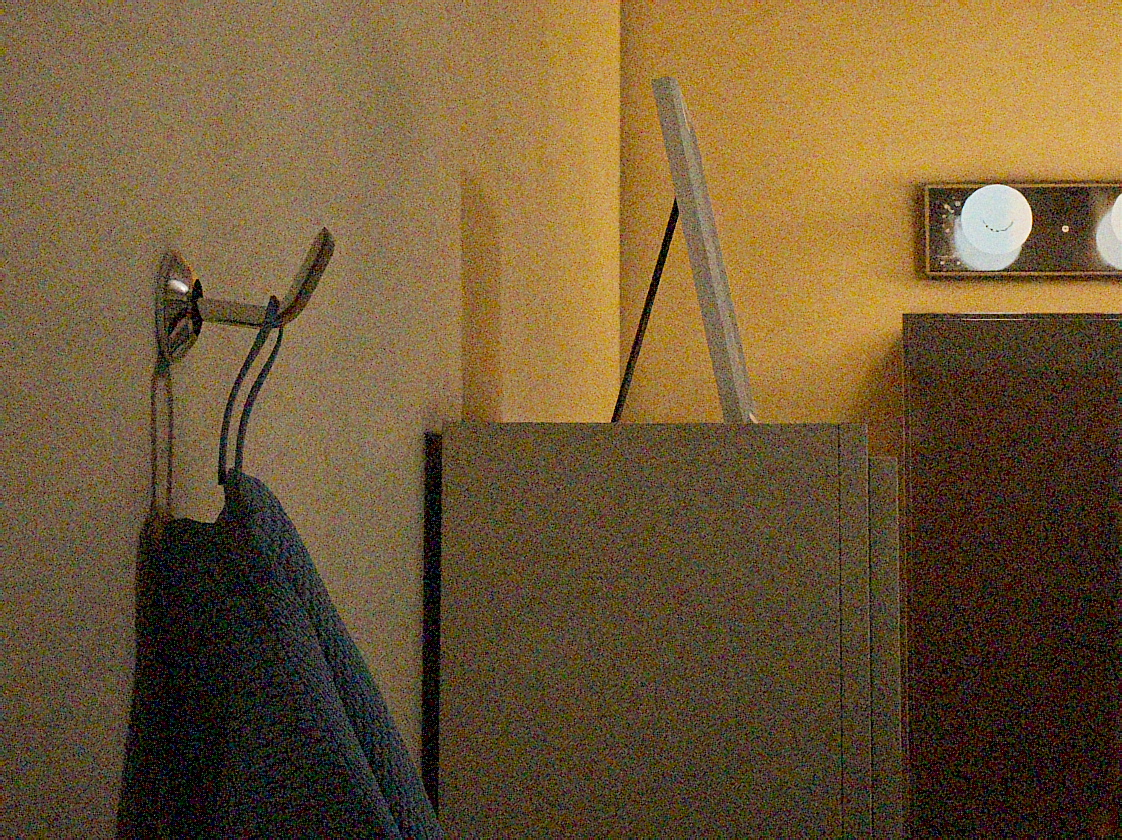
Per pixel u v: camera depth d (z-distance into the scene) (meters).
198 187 1.282
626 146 3.564
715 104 3.556
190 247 1.266
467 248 2.163
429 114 1.978
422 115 1.946
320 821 1.129
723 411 2.012
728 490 1.905
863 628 1.880
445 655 1.914
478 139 2.233
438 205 2.016
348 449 1.651
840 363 3.490
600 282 3.274
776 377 3.498
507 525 1.921
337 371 1.619
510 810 1.894
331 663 1.192
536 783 1.894
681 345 3.519
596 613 1.905
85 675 1.087
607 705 1.895
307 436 1.529
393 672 1.801
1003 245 3.327
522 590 1.914
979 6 3.530
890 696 1.893
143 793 1.173
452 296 2.080
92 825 1.095
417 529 1.905
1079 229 3.447
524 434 1.928
